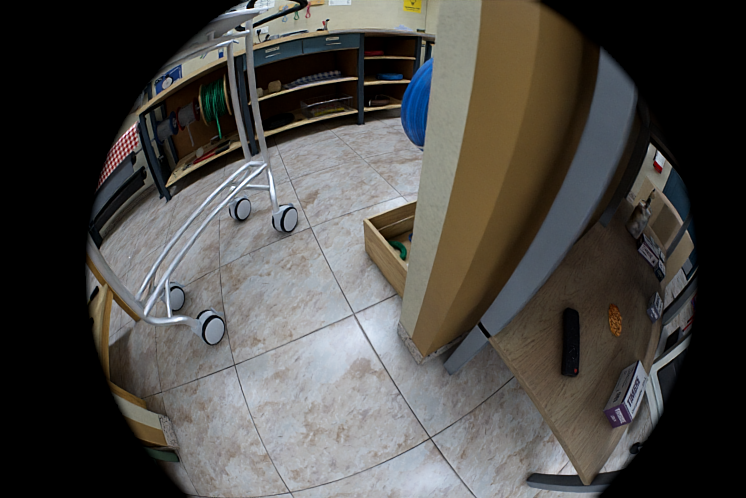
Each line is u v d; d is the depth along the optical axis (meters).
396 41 1.405
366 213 1.015
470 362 0.653
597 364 0.338
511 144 0.166
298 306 0.742
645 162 1.205
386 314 0.742
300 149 1.420
